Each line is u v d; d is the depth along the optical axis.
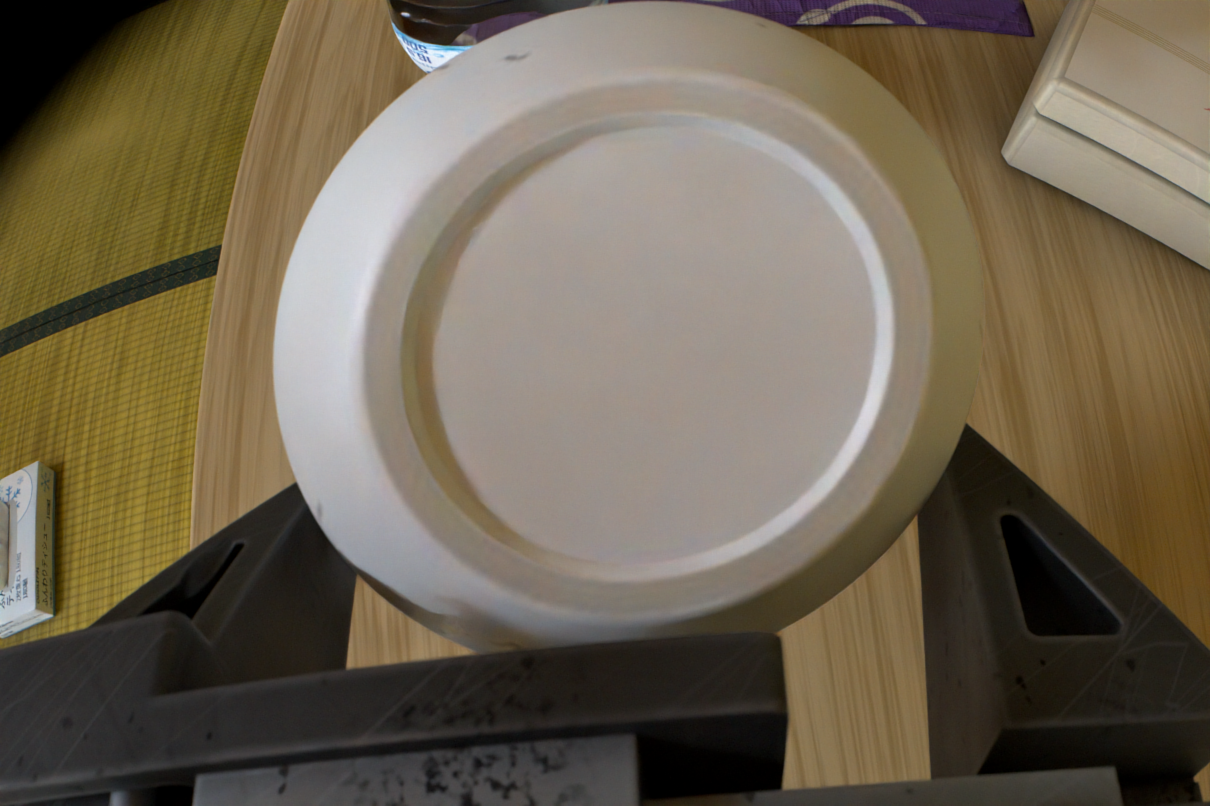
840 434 0.096
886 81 0.267
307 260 0.076
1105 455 0.279
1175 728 0.110
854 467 0.097
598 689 0.074
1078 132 0.243
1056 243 0.278
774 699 0.075
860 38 0.265
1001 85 0.276
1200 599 0.285
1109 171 0.255
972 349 0.103
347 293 0.073
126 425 1.079
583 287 0.080
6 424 1.016
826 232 0.084
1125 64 0.227
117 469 1.079
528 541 0.092
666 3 0.076
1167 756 0.119
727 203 0.079
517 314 0.079
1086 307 0.279
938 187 0.090
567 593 0.094
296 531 0.100
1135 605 0.112
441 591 0.094
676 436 0.091
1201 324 0.289
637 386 0.087
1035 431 0.274
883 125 0.083
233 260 0.221
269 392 0.226
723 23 0.075
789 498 0.098
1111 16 0.227
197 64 1.057
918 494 0.110
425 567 0.091
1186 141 0.230
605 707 0.073
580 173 0.074
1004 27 0.275
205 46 1.057
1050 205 0.278
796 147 0.077
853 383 0.093
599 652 0.075
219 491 0.223
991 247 0.273
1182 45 0.233
